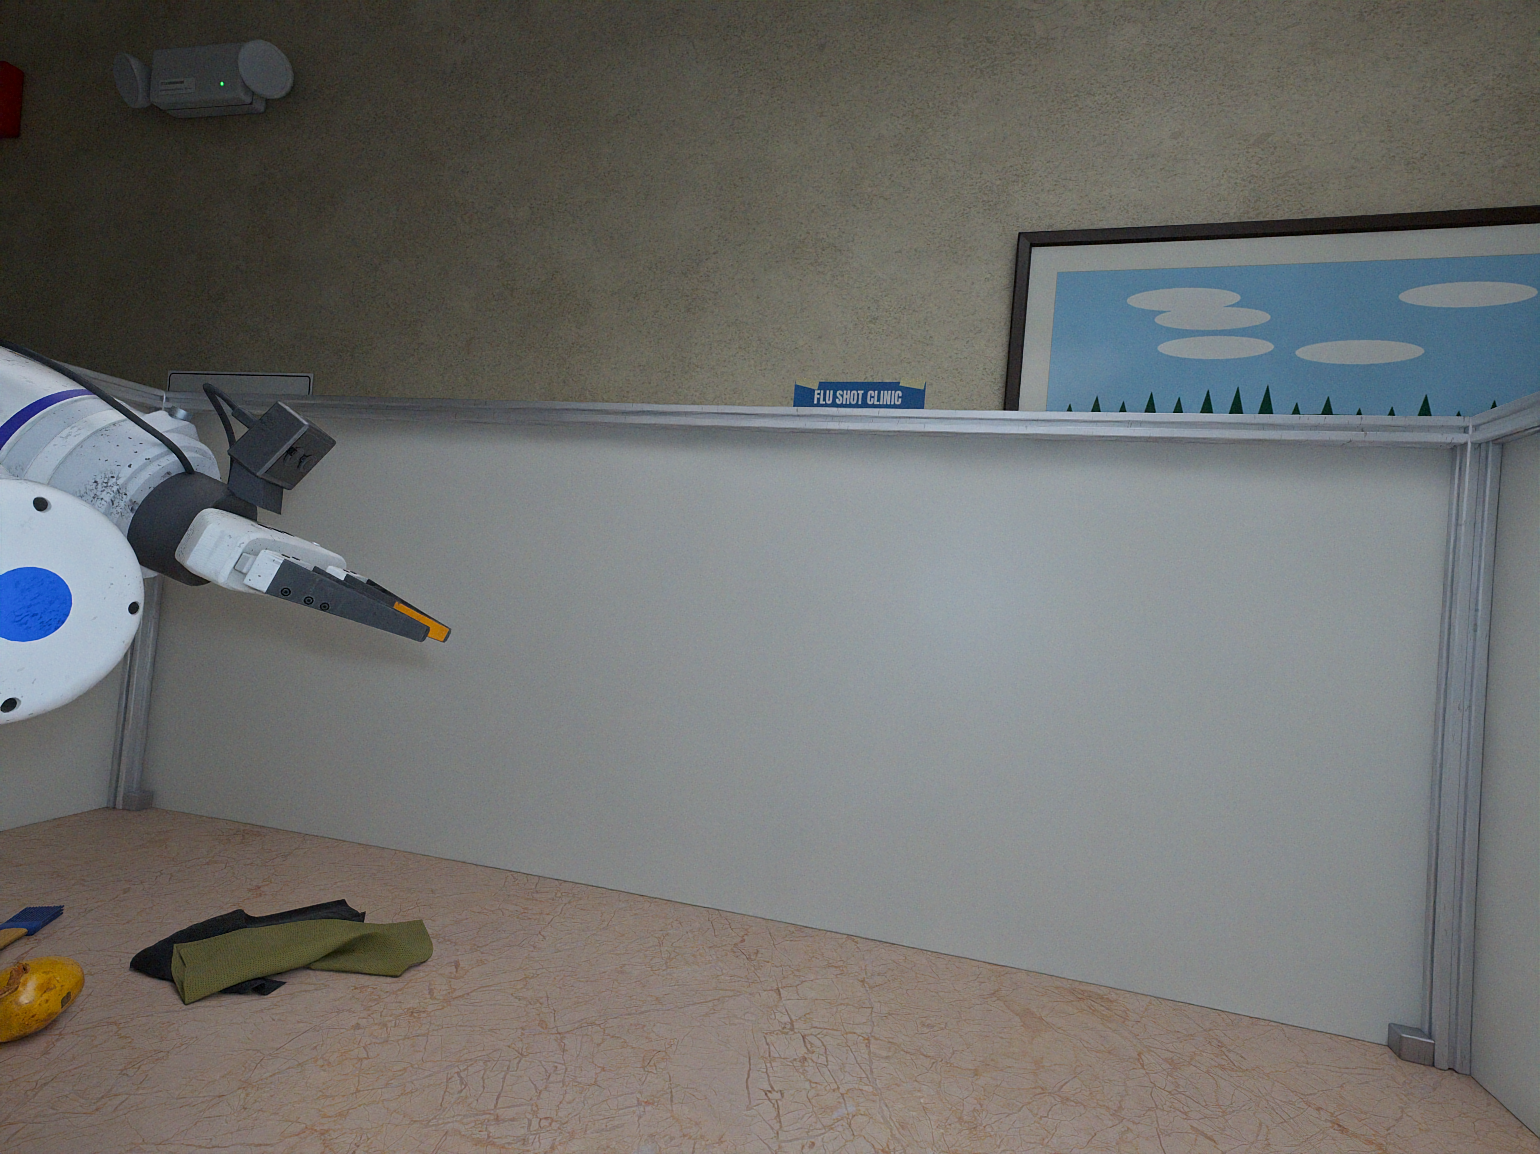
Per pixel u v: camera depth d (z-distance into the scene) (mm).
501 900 1072
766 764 1089
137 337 1696
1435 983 870
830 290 1320
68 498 334
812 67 1345
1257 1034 894
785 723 1085
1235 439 937
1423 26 1124
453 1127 636
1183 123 1195
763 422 1080
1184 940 952
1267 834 936
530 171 1475
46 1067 679
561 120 1463
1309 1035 904
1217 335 1158
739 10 1383
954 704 1030
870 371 1297
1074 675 995
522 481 1203
